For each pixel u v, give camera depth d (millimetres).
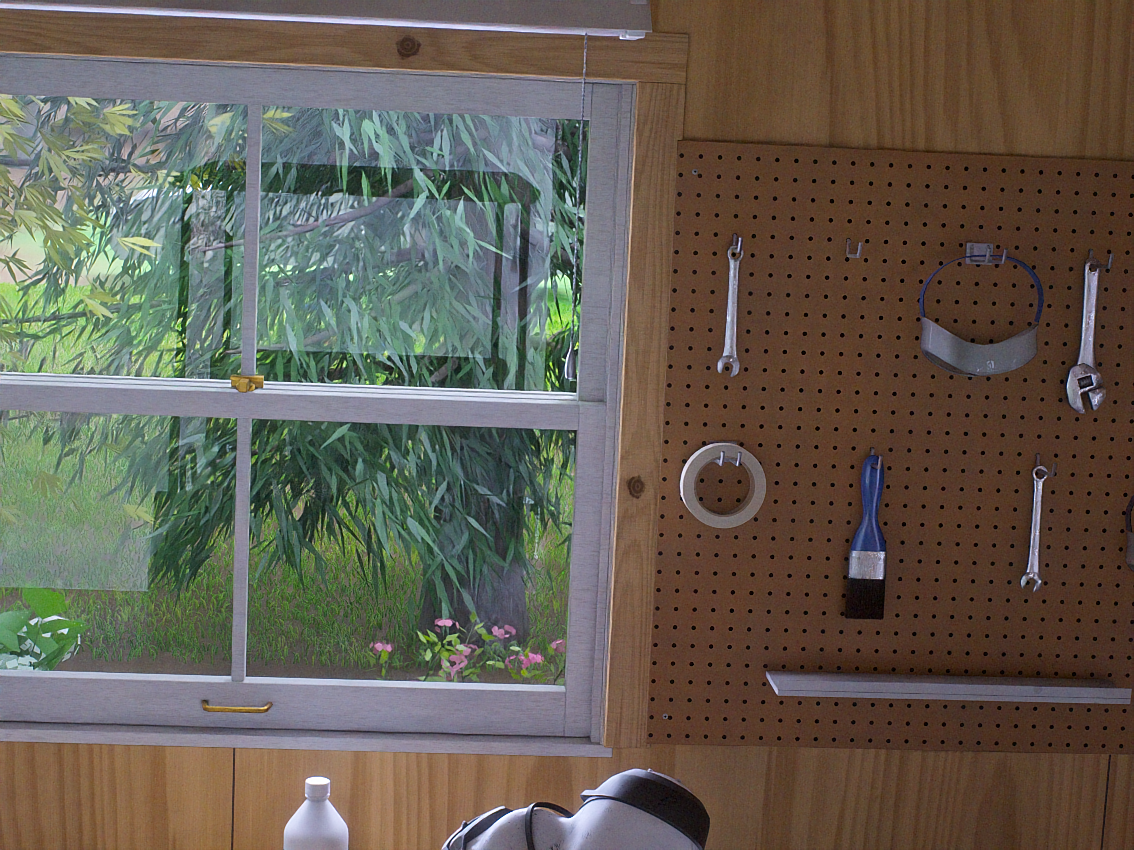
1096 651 3004
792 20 2870
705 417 2918
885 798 3042
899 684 2890
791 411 2925
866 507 2929
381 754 2984
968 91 2900
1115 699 2914
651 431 2926
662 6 2856
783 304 2902
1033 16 2890
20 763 2953
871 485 2925
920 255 2904
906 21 2880
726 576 2953
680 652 2965
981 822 3056
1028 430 2950
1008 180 2897
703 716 2981
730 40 2869
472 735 3019
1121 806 3067
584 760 3004
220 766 2972
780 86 2882
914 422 2938
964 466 2952
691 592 2954
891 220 2895
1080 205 2908
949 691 2896
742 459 2895
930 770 3040
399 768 2989
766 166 2873
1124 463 2966
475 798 3002
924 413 2937
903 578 2970
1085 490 2968
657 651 2963
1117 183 2907
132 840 2979
